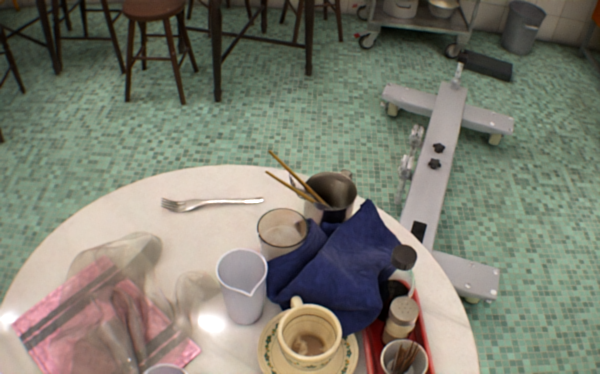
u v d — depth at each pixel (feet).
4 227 5.291
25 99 7.018
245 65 8.318
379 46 9.347
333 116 7.627
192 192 2.901
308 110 7.651
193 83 7.783
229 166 3.094
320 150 7.042
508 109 8.456
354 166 6.905
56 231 2.543
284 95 7.846
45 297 2.235
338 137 7.293
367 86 8.326
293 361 2.061
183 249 2.609
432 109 7.252
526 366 5.080
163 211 2.768
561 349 5.271
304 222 2.384
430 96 7.478
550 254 6.252
